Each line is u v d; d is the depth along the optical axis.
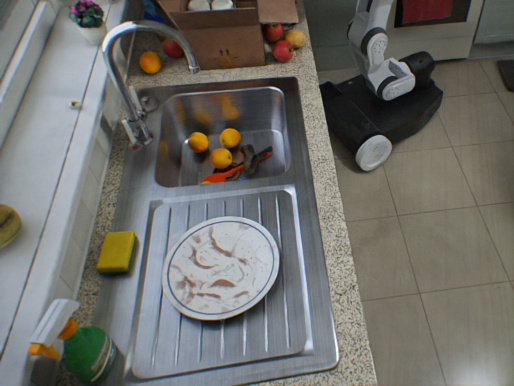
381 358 1.875
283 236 1.179
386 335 1.935
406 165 2.541
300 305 1.062
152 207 1.225
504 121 2.779
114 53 1.381
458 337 1.936
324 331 1.016
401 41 2.927
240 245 1.150
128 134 1.263
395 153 2.598
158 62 1.552
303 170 1.312
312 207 1.228
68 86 1.270
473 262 2.162
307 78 1.581
